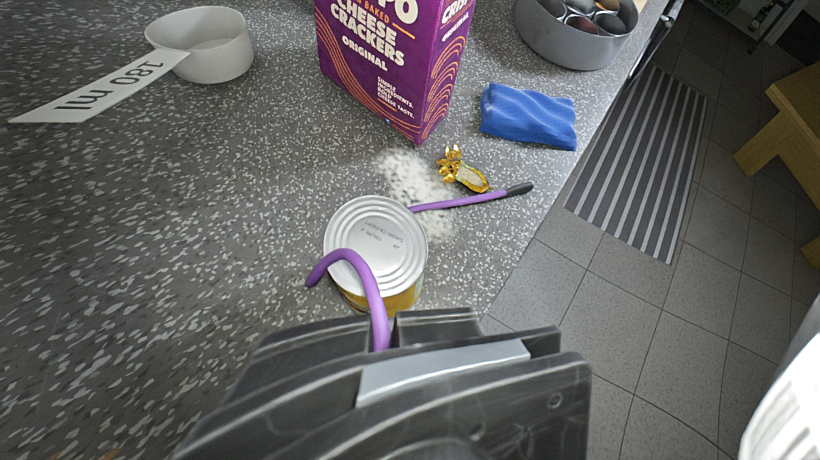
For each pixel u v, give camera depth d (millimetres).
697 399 1019
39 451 191
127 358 209
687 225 1568
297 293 247
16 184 243
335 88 396
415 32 300
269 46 383
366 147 369
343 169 339
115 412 199
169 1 363
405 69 329
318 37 361
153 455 195
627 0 680
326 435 57
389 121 387
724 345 1193
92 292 221
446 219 357
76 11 327
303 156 324
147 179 259
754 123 2307
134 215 245
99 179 252
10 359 204
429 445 62
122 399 202
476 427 68
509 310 1046
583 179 1534
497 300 1055
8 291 217
